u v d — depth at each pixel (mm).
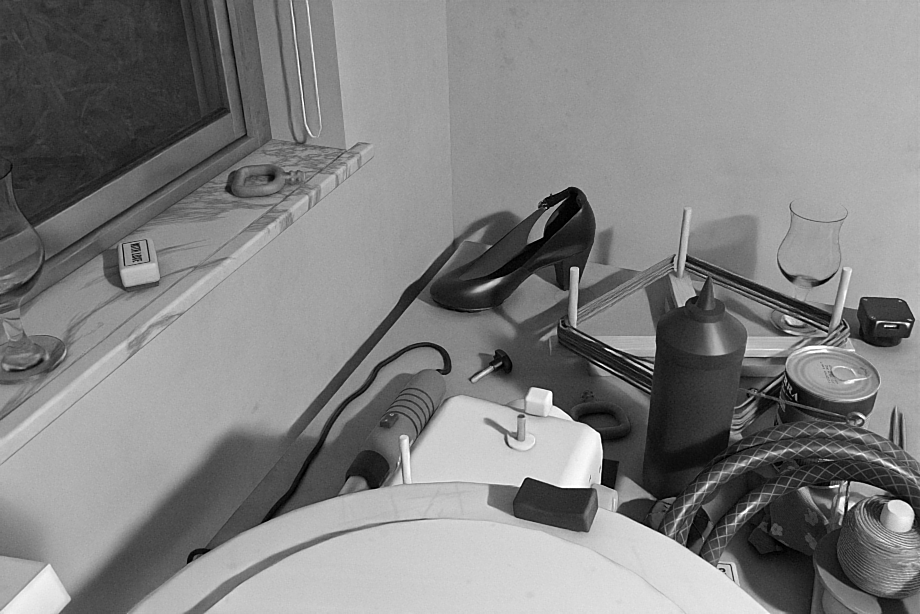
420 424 957
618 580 212
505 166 1333
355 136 1072
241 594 212
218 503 943
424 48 1204
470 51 1263
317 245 1037
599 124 1244
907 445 957
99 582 789
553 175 1311
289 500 910
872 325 1088
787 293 1263
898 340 1101
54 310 774
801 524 819
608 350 1059
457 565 217
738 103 1157
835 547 760
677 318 815
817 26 1076
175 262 840
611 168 1270
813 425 776
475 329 1161
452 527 228
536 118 1276
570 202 1210
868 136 1117
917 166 1112
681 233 1156
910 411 1004
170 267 832
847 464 752
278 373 1008
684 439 844
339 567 218
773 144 1167
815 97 1118
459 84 1295
